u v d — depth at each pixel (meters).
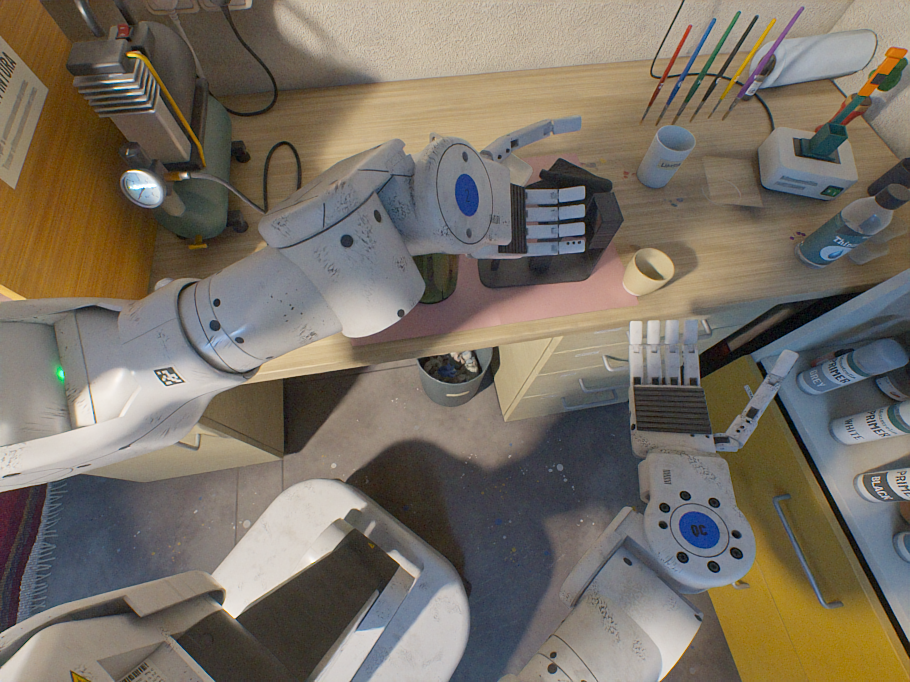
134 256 0.607
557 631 0.333
